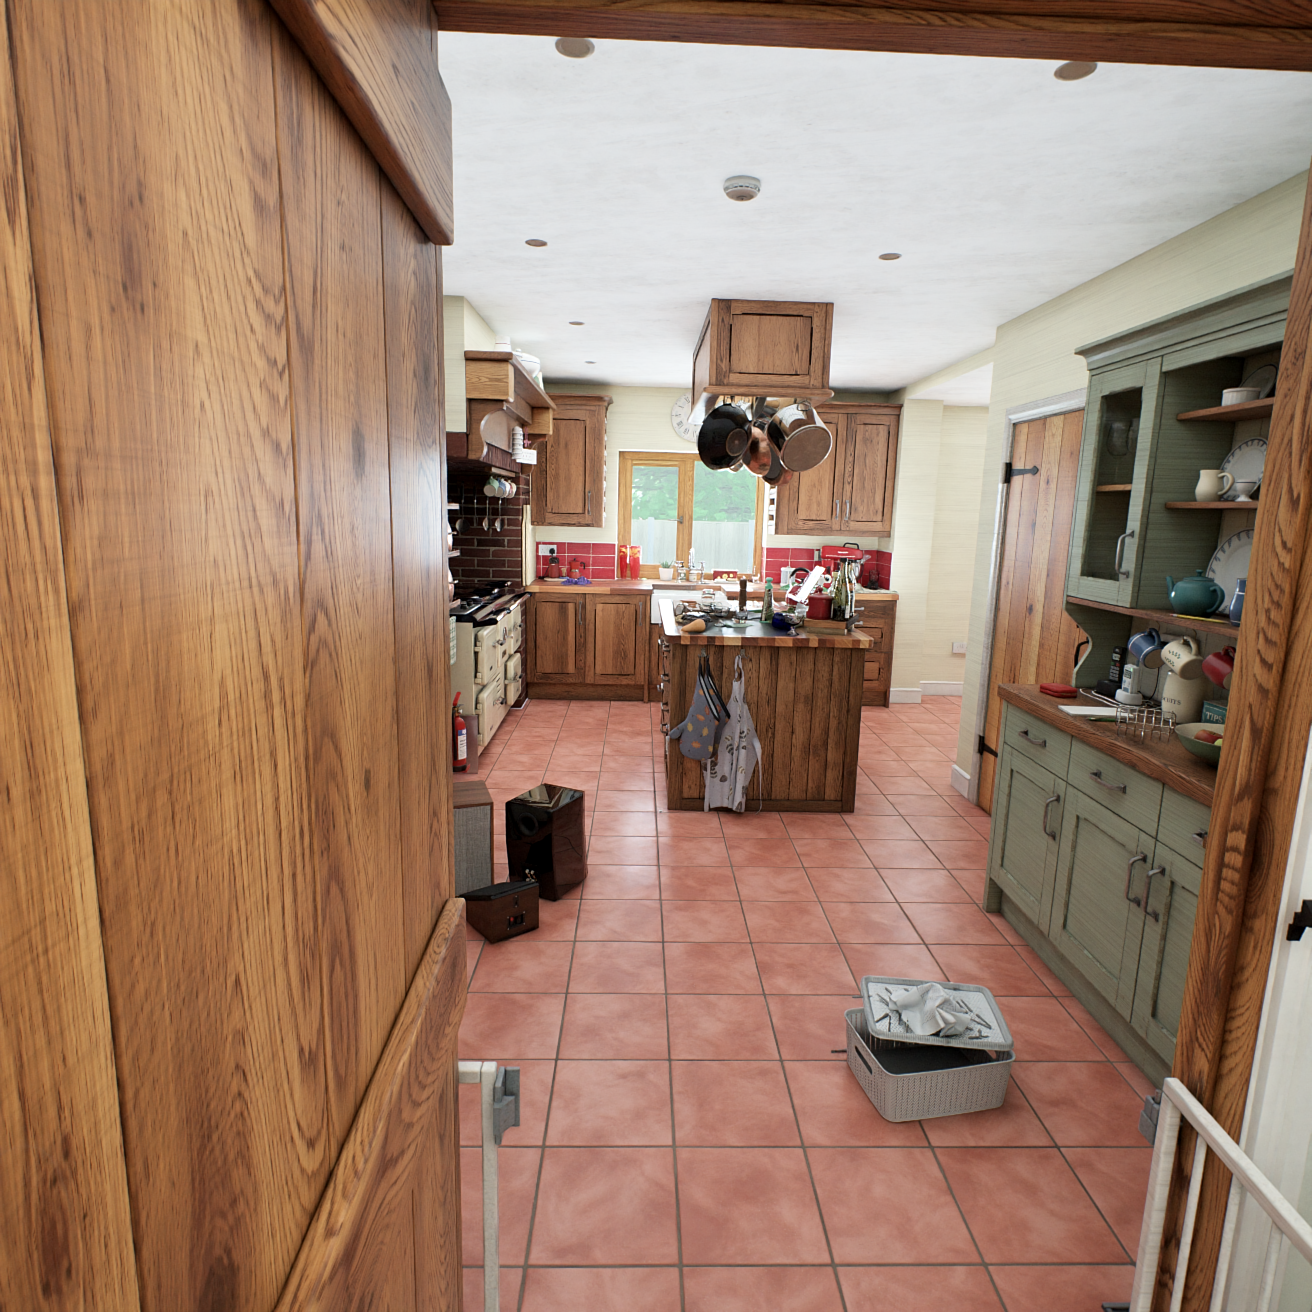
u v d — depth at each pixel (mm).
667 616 4644
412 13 614
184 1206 347
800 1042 2361
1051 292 3558
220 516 370
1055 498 3598
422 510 766
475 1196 1806
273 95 423
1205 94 1883
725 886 3329
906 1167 1919
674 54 1777
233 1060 391
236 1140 395
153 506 315
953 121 2044
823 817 4113
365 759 597
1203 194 2455
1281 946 982
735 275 3431
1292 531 948
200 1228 361
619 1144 1965
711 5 830
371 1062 624
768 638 3981
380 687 633
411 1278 768
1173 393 2472
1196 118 1995
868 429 6393
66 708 266
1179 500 2530
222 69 365
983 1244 1721
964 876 3482
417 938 771
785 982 2661
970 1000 2338
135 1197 311
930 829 3995
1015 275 3324
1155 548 2554
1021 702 2858
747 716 4059
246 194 391
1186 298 2754
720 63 1808
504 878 3347
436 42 847
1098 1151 1983
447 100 746
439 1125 889
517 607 5793
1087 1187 1875
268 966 430
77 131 268
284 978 452
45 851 257
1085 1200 1840
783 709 4088
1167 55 907
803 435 3942
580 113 2055
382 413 628
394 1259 703
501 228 2926
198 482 349
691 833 3865
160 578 321
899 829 3984
